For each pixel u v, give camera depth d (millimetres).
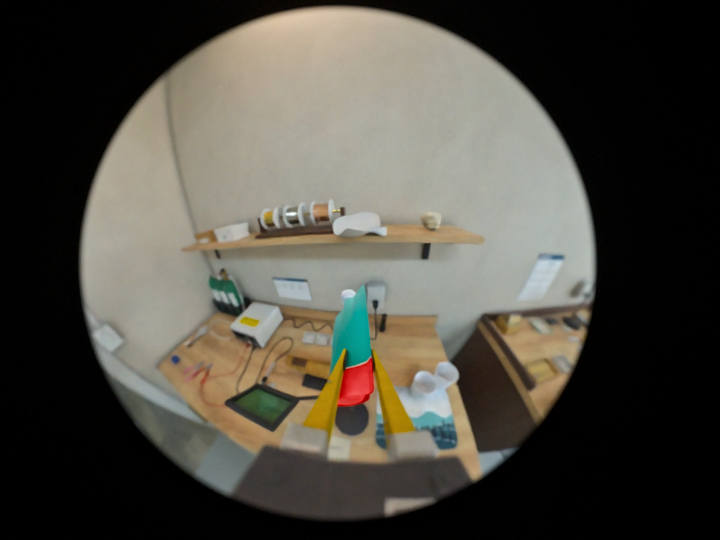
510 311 498
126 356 294
